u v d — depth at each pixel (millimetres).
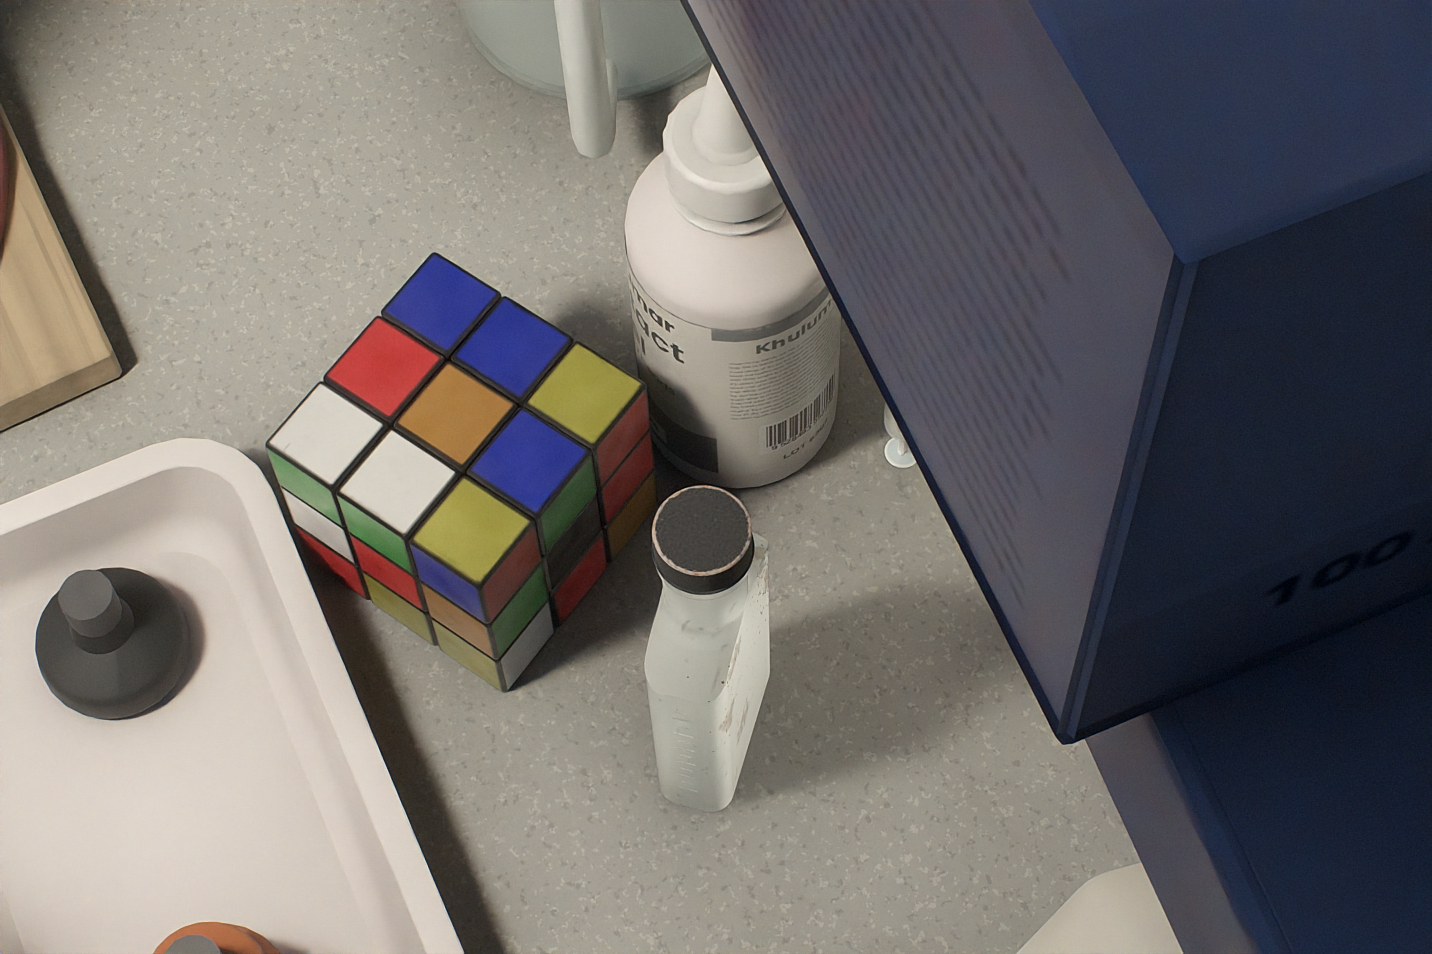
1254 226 140
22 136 840
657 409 757
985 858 730
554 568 731
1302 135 142
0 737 750
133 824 738
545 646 760
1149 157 142
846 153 196
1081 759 742
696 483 781
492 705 753
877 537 772
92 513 761
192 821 738
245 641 761
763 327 695
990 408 186
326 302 811
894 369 209
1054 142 152
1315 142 142
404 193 827
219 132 838
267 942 698
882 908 725
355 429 710
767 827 736
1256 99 143
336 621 765
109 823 739
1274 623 198
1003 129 160
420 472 705
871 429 787
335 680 731
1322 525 183
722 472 768
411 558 708
